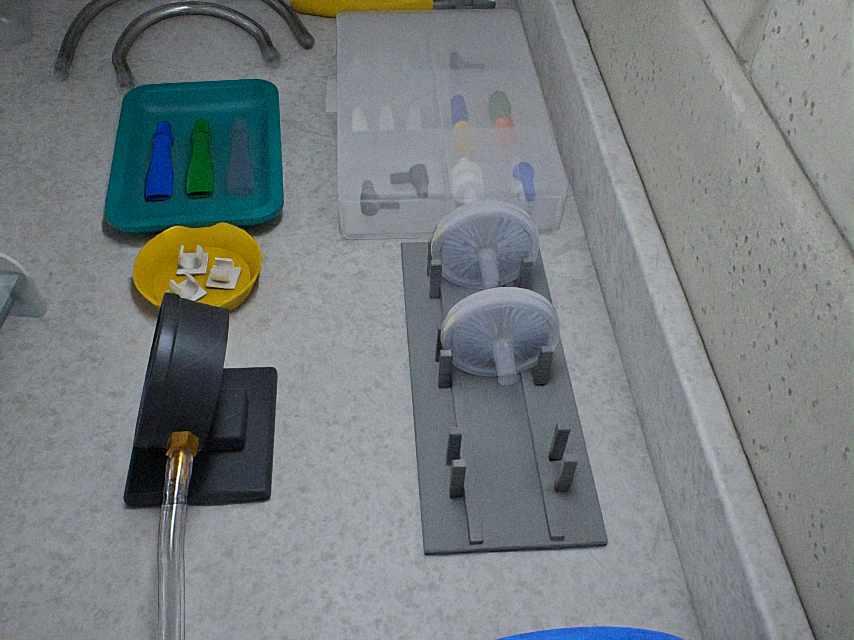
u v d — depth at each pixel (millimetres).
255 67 595
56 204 492
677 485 352
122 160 493
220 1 655
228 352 422
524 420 395
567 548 357
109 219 459
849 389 252
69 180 507
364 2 630
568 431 363
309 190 507
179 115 548
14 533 354
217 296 444
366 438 391
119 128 513
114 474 374
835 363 259
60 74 582
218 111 552
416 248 471
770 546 295
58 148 527
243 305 444
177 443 325
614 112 469
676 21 378
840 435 258
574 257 475
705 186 352
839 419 258
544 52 574
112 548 351
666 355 360
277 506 366
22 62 590
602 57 494
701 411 333
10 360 415
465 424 389
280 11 647
